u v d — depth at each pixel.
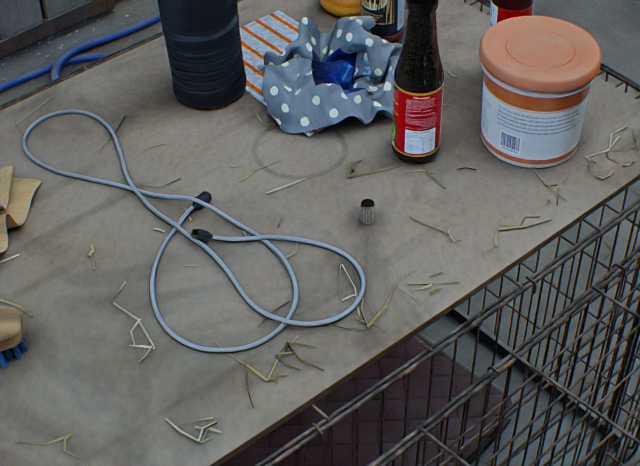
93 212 1.397
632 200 2.573
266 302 1.276
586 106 1.540
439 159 1.459
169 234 1.356
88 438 1.136
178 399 1.173
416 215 1.379
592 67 1.352
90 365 1.210
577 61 1.366
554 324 1.285
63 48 3.106
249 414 1.157
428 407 1.301
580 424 2.080
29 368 1.208
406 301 1.272
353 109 1.480
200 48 1.472
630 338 1.551
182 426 1.147
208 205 1.375
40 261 1.333
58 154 1.486
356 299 1.267
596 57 1.368
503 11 1.487
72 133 1.520
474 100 1.554
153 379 1.194
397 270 1.309
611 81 2.930
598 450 1.742
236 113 1.543
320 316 1.258
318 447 1.956
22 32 3.019
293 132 1.501
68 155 1.484
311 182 1.430
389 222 1.371
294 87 1.522
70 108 1.563
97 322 1.257
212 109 1.551
